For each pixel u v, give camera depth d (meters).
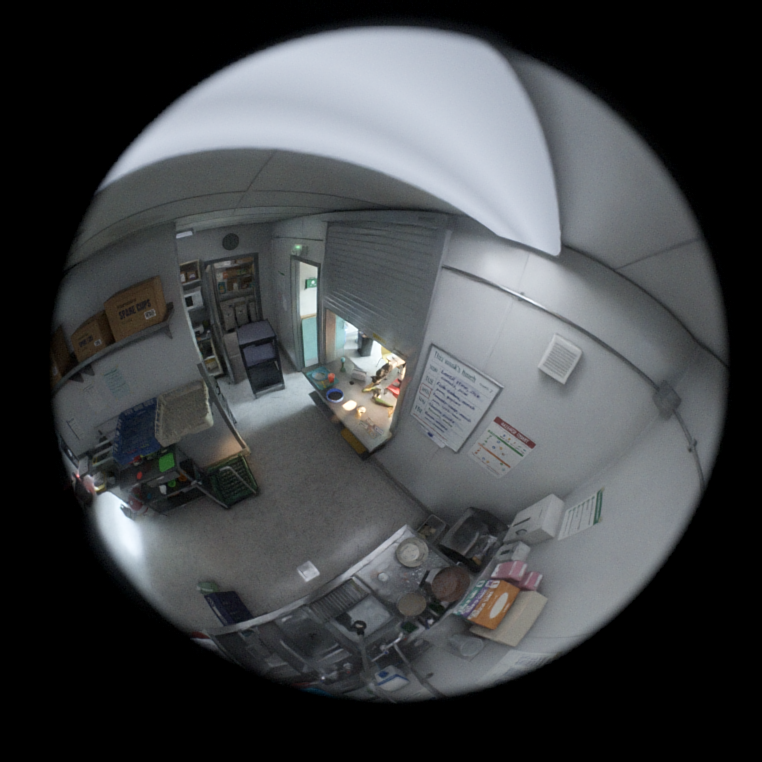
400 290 1.225
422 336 1.219
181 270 1.952
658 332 0.306
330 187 0.594
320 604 0.601
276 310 3.677
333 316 2.176
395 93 0.052
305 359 3.503
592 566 0.207
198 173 0.195
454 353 1.128
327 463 2.299
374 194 0.693
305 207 1.150
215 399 1.479
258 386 2.846
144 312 0.582
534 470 0.905
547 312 0.690
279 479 1.960
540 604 0.220
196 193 0.324
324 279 1.852
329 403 1.966
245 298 4.755
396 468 2.058
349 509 1.868
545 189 0.138
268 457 2.150
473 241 0.820
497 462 1.090
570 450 0.722
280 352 3.983
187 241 1.794
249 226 2.465
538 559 0.513
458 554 0.926
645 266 0.191
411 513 1.925
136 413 0.781
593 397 0.604
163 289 0.765
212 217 0.952
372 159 0.186
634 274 0.287
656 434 0.298
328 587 0.684
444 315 1.096
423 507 1.940
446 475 1.496
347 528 1.679
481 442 1.149
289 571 1.129
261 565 1.079
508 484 1.064
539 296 0.695
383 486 2.176
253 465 1.994
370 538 1.624
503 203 0.248
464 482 1.365
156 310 0.649
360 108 0.071
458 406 1.203
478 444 1.171
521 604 0.259
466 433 1.213
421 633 0.449
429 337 1.223
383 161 0.191
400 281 1.200
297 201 0.898
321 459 2.327
